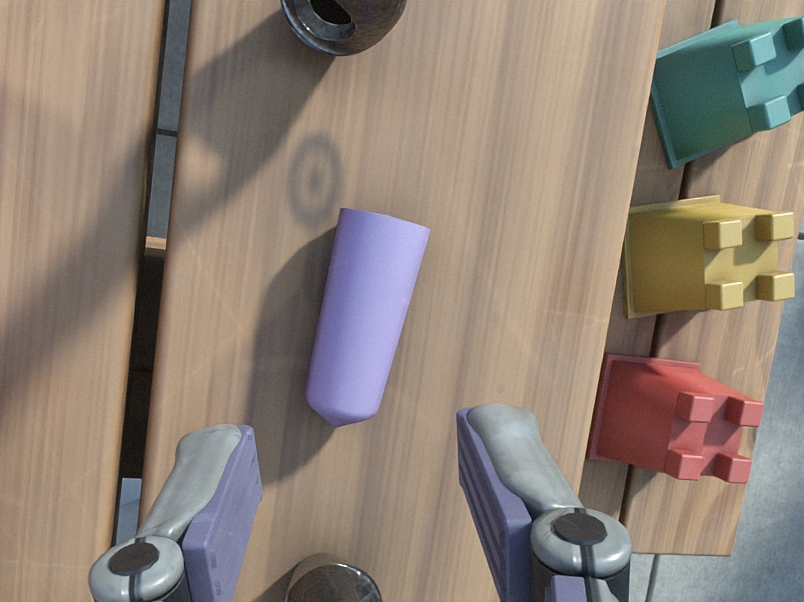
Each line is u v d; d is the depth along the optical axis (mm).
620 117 206
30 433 182
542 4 196
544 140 202
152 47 176
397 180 194
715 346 582
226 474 108
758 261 491
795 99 479
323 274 193
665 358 573
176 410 189
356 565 208
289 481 199
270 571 202
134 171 179
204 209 184
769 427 1147
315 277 193
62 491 186
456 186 198
